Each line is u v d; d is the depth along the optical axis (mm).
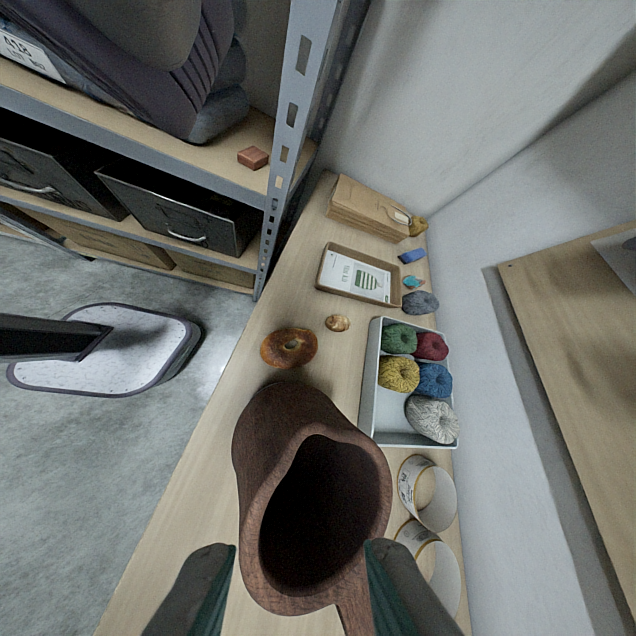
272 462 102
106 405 732
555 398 247
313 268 390
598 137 334
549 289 297
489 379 331
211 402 231
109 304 670
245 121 419
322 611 195
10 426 628
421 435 312
